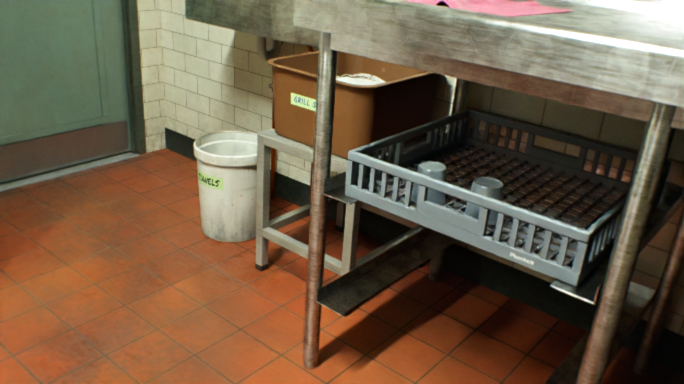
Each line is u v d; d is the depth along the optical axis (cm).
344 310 140.3
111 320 164.2
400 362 156.1
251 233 208.3
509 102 170.4
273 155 233.6
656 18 125.2
